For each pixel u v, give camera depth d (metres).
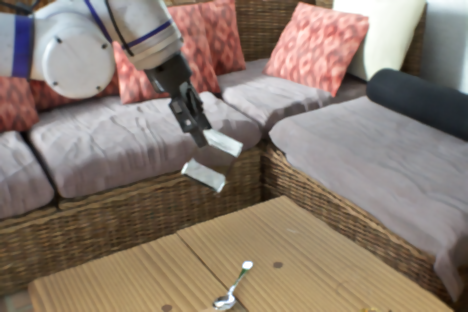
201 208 2.247
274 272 1.182
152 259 1.236
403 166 1.819
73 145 2.047
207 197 2.250
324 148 1.991
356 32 2.457
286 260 1.218
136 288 1.150
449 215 1.568
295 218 1.366
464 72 2.524
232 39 2.711
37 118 2.260
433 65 2.665
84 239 2.030
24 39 0.769
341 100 2.469
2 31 0.758
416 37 2.520
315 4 3.048
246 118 2.246
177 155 2.089
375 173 1.797
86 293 1.141
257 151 2.282
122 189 2.043
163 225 2.179
